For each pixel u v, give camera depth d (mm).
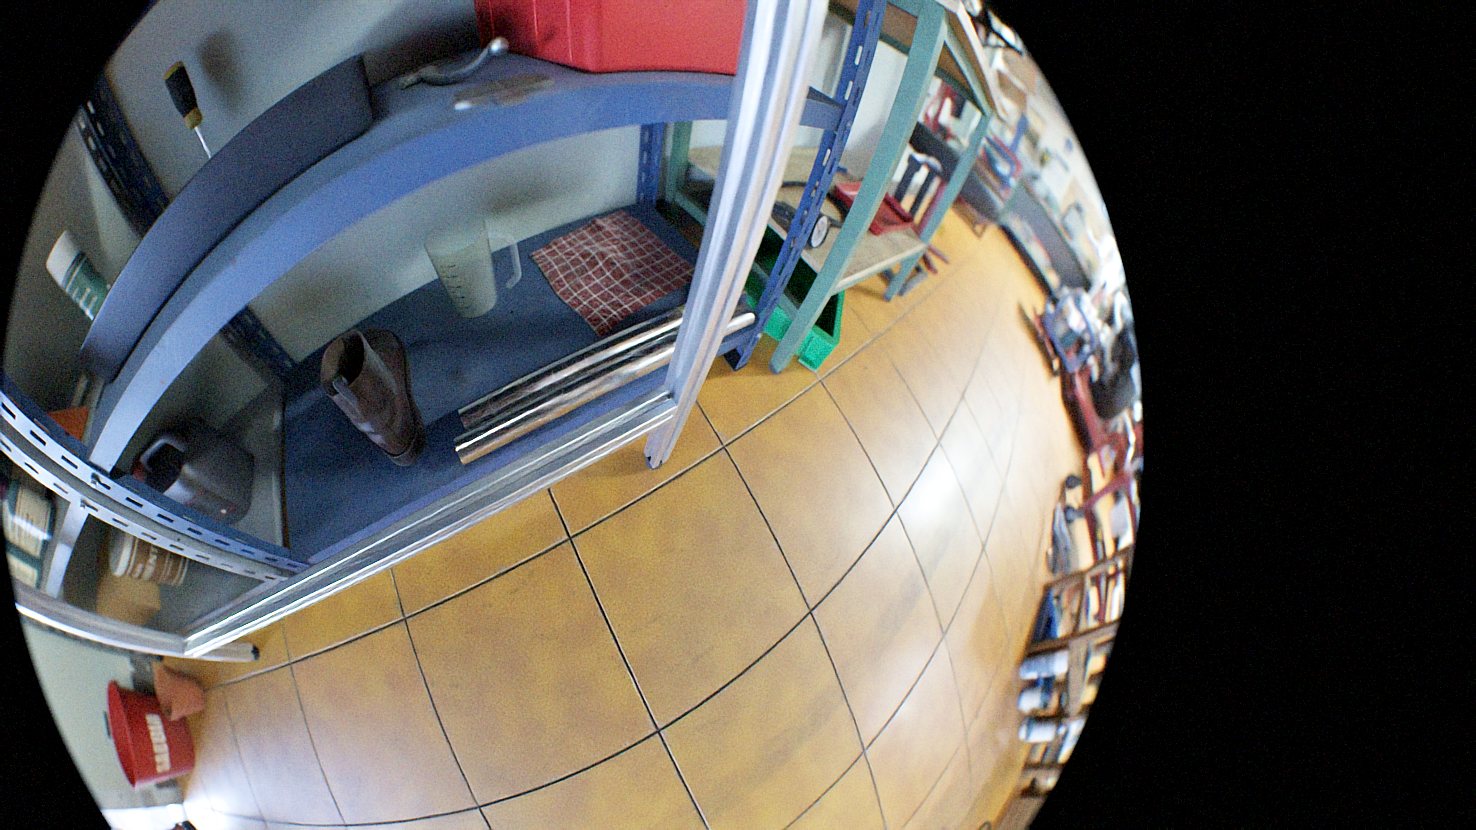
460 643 508
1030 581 331
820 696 415
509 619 522
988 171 883
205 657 329
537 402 491
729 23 156
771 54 100
